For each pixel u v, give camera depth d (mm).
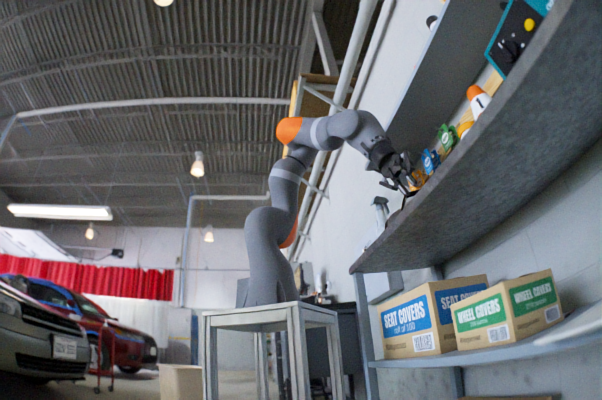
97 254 11019
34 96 5295
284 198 1208
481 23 725
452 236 879
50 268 6874
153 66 5523
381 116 1831
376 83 1886
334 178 2967
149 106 6435
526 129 431
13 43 3826
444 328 665
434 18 908
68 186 8821
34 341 1124
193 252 11909
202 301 10920
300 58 5736
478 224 814
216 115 7051
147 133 7219
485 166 531
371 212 2013
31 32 3836
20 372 940
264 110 7076
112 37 4677
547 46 275
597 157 470
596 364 379
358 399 2034
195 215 11445
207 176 9279
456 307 609
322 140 1056
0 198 8220
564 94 348
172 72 5752
